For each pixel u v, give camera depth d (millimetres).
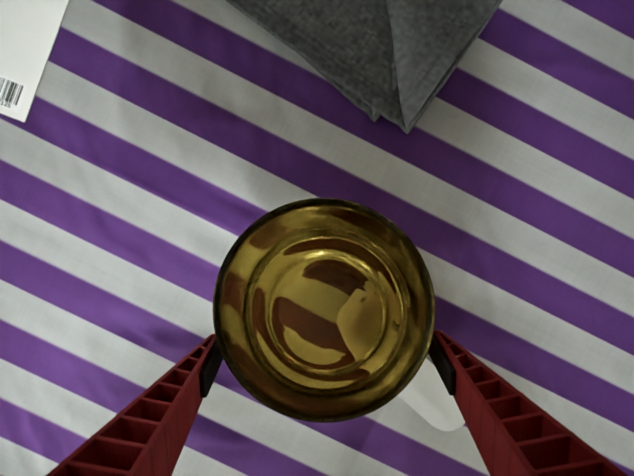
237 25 321
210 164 324
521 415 120
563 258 334
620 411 339
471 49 327
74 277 324
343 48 310
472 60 327
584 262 334
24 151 320
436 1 303
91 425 328
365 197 328
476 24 303
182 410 136
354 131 326
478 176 330
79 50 319
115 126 321
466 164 329
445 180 329
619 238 335
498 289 333
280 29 308
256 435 332
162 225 325
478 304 333
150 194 324
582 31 329
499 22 327
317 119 325
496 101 329
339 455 334
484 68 327
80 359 326
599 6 328
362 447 334
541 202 332
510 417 130
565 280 334
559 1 327
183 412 137
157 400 133
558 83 329
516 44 328
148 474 109
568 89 330
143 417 135
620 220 334
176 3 320
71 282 324
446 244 331
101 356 326
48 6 316
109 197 323
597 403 338
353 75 310
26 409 326
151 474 111
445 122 328
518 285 333
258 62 323
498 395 141
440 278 332
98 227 323
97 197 323
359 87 310
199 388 155
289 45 312
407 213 329
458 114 328
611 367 338
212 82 322
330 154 326
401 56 307
